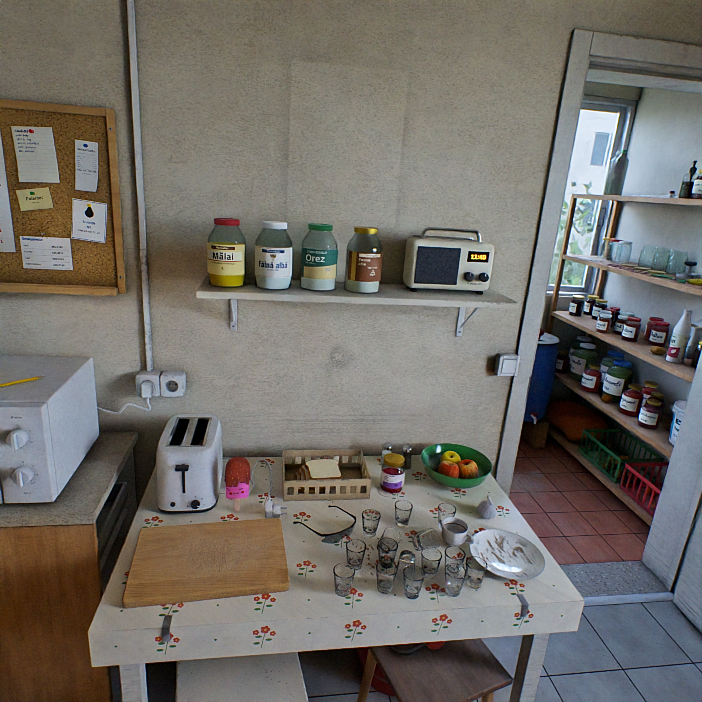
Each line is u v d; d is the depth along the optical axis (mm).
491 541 1392
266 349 1647
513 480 3148
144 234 1476
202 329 1597
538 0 1449
